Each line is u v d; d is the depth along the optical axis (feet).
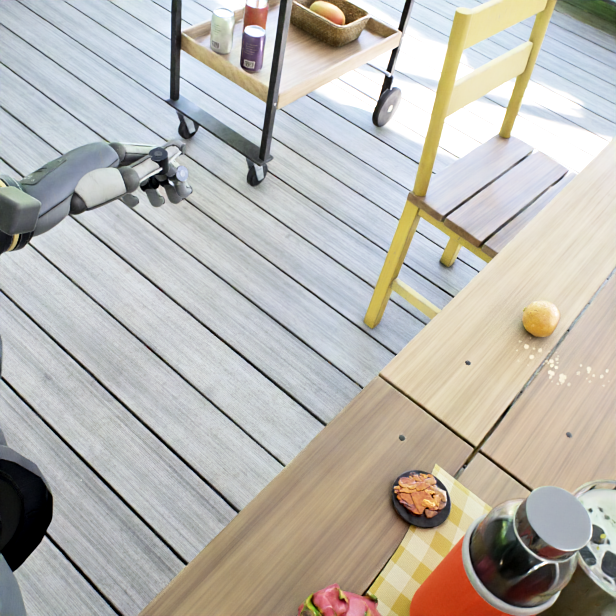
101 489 4.550
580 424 2.494
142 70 7.925
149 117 7.347
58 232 6.030
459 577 1.595
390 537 2.098
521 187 5.021
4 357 5.105
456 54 4.035
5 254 5.770
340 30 6.692
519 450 2.379
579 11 10.977
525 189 5.012
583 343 2.766
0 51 7.737
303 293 5.998
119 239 6.088
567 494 1.433
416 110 8.266
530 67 5.006
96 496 4.513
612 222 3.336
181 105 6.828
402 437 2.335
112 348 5.308
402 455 2.294
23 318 5.365
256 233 6.410
